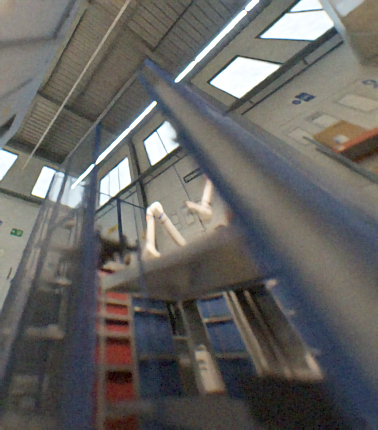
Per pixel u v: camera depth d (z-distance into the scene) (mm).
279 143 2291
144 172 4301
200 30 4349
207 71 4680
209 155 670
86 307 744
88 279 827
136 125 6116
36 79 1908
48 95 5319
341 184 1682
